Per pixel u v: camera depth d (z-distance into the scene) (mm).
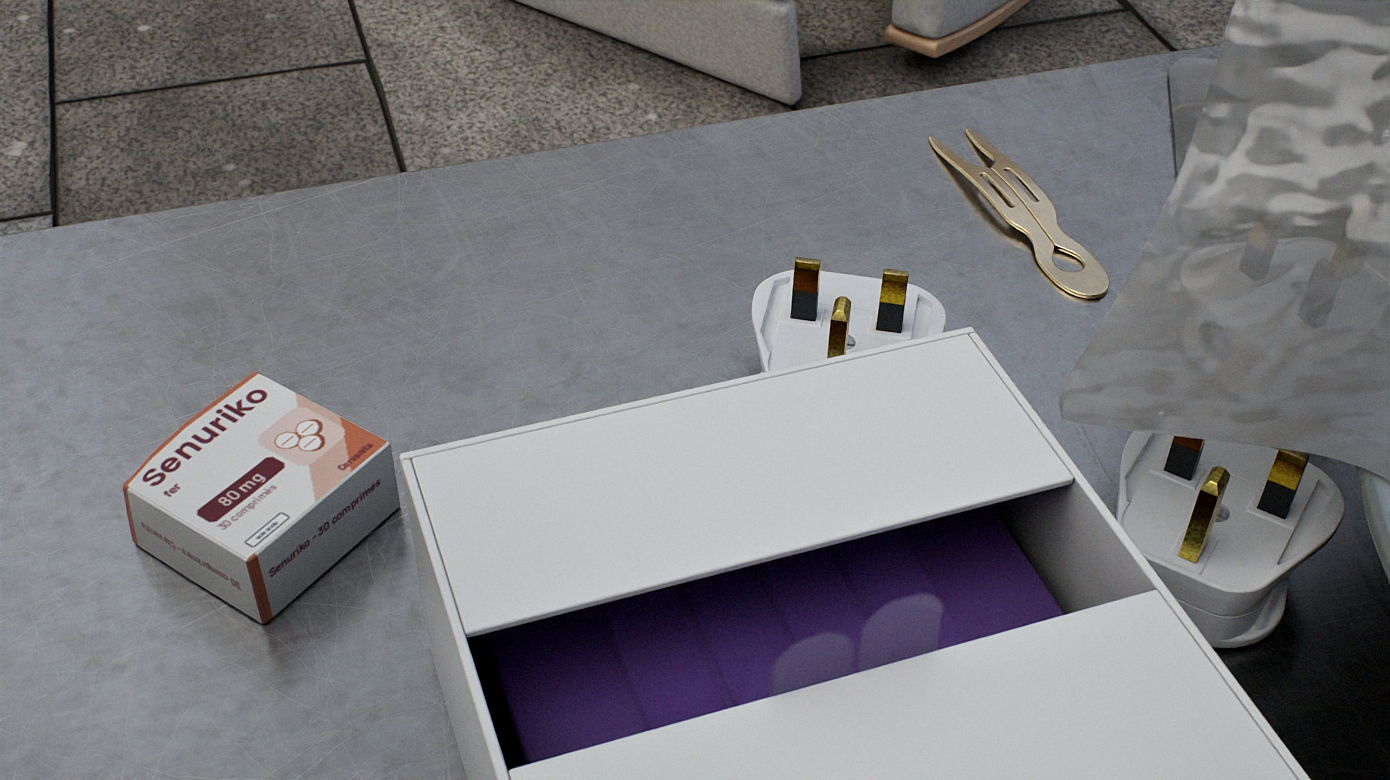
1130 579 297
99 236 463
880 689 270
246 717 337
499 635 306
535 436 316
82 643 351
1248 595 341
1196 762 260
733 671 299
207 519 349
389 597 362
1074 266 459
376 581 366
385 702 340
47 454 395
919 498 304
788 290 417
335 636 353
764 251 462
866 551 322
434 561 291
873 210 478
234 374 418
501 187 484
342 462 363
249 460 364
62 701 339
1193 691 271
